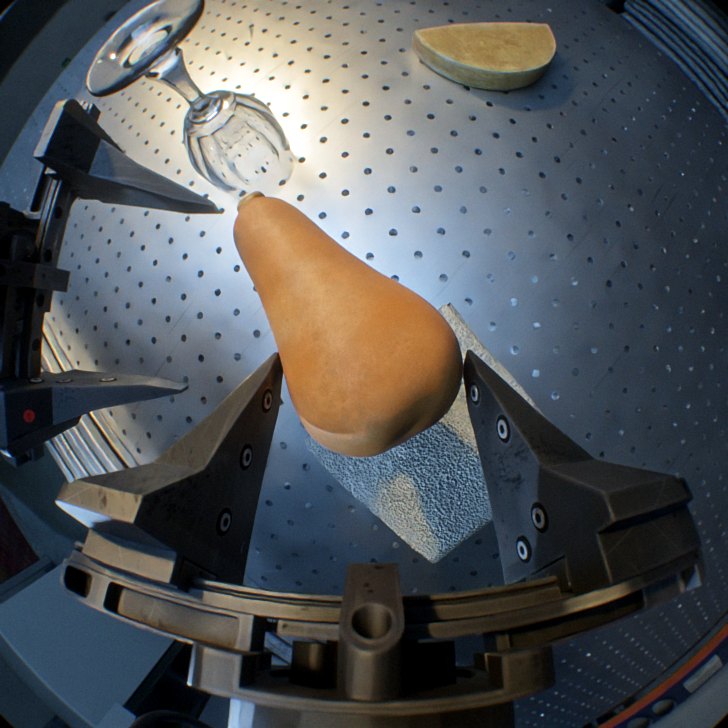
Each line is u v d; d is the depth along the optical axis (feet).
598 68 0.625
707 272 0.647
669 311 0.681
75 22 1.719
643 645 0.751
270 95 0.754
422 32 0.606
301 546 0.845
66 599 1.964
